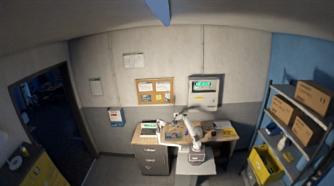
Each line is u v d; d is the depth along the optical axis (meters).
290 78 1.457
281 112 1.310
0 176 0.427
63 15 0.425
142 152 2.034
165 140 1.981
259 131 1.678
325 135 0.591
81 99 2.255
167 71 2.043
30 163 0.714
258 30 1.737
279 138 1.472
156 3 0.335
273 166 1.652
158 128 1.560
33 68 1.175
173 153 2.713
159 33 1.824
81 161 2.544
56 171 1.012
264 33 1.746
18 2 0.142
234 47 1.870
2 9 0.114
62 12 0.381
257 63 1.948
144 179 2.270
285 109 1.241
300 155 1.110
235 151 2.713
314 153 0.678
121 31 1.807
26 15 0.239
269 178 1.362
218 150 2.312
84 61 1.977
